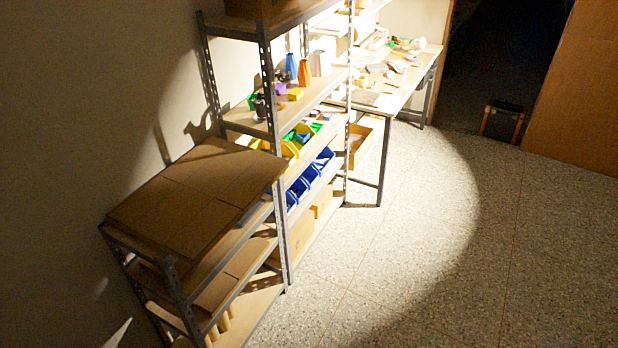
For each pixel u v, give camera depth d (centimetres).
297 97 193.8
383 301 228.9
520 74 483.0
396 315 221.1
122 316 164.5
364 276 244.0
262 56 147.1
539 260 248.6
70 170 124.8
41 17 104.9
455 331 211.9
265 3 148.3
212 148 172.0
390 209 293.1
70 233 131.1
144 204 142.8
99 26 120.1
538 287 232.3
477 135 372.4
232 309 206.9
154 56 141.9
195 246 124.8
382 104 249.0
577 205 288.3
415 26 341.5
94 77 123.3
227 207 139.6
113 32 124.9
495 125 355.9
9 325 120.9
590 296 225.9
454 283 237.1
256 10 149.2
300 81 205.0
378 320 219.1
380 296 231.7
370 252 259.7
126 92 135.5
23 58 103.7
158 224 133.8
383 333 212.6
